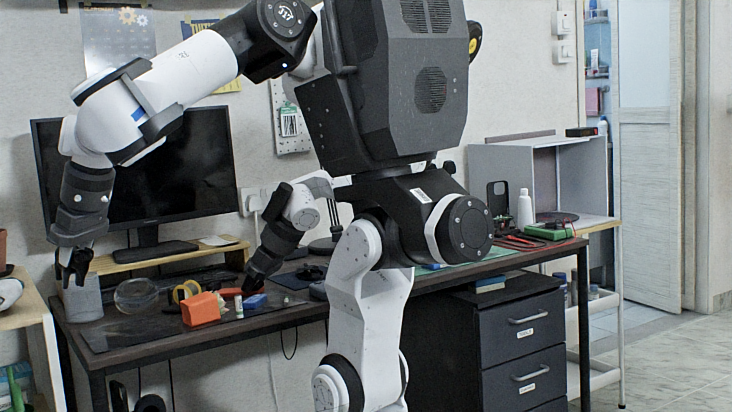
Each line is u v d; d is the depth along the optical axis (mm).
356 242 1249
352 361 1381
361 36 1141
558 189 2597
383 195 1211
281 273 1855
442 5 1179
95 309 1556
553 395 2078
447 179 1238
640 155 3485
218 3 1984
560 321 2062
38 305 1341
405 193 1167
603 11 3761
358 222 1245
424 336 2133
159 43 1908
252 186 2061
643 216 3520
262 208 2081
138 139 991
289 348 2213
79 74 1809
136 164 1774
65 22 1780
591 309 2367
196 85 1027
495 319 1923
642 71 3404
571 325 2904
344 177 1545
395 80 1116
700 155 3314
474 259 1142
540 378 2041
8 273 1623
